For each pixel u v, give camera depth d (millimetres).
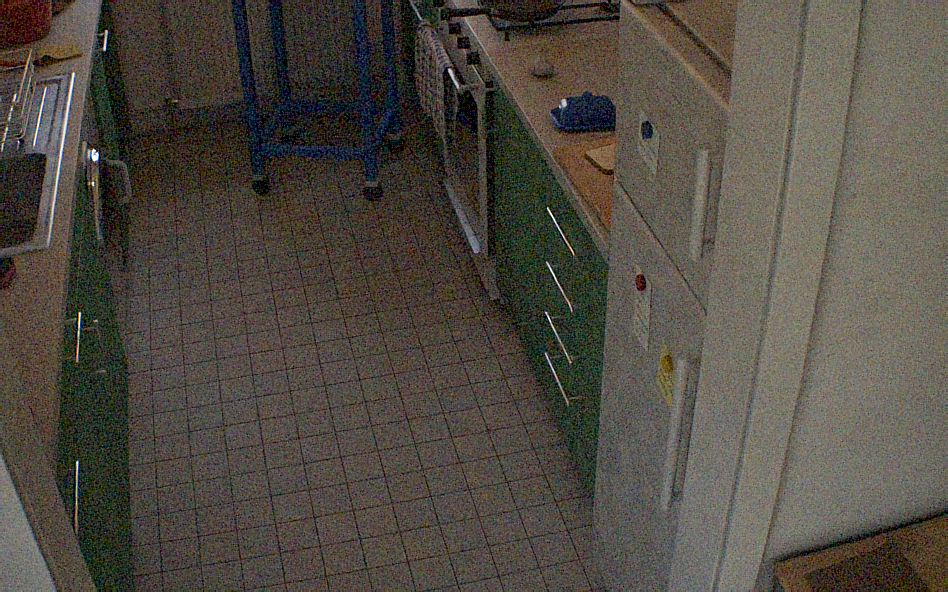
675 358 1976
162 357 3483
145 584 2760
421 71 3619
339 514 2954
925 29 1269
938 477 1798
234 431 3213
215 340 3547
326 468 3090
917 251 1478
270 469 3092
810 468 1688
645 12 1878
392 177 4308
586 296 2575
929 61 1298
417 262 3857
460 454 3125
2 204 2742
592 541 2742
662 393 2073
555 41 3122
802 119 1288
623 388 2306
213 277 3819
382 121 4230
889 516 1823
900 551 1780
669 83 1786
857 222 1420
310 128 4645
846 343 1546
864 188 1390
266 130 4206
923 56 1291
